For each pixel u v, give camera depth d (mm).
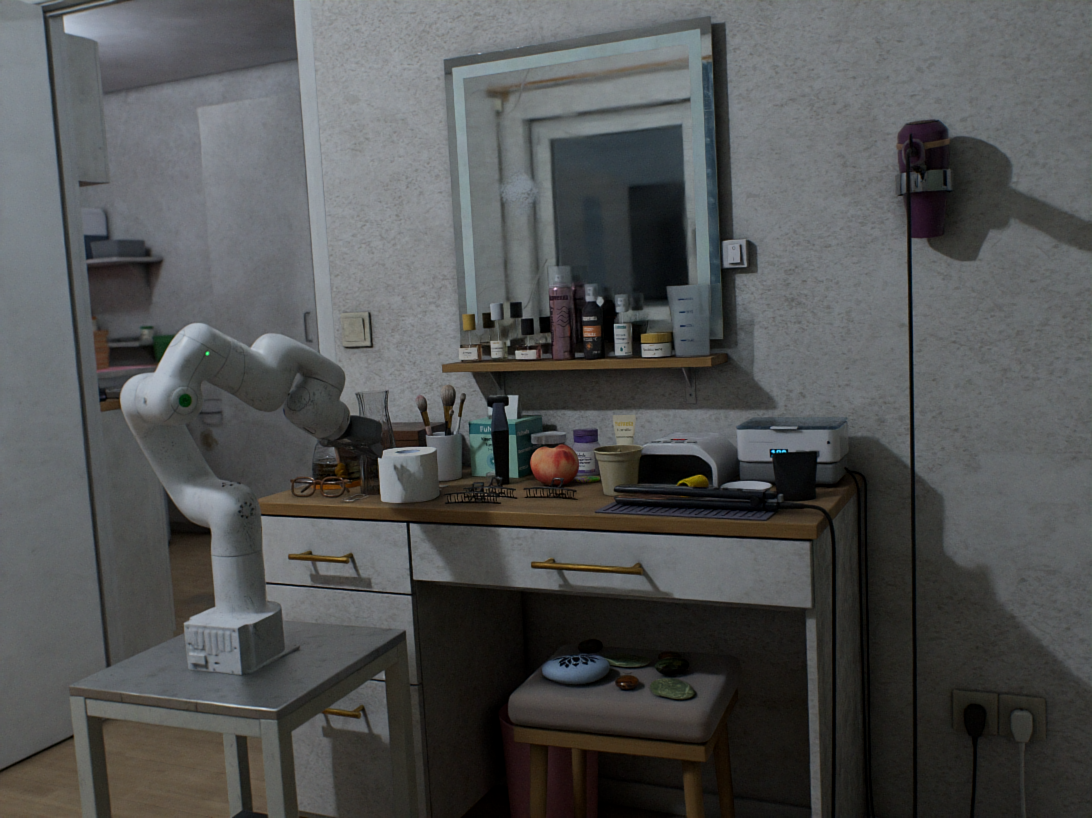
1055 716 1997
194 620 1686
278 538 2127
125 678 1657
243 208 4995
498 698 2320
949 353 2004
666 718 1756
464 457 2468
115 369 5158
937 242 1991
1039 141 1901
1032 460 1964
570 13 2240
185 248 5933
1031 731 1982
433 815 2070
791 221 2098
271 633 1695
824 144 2056
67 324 2941
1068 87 1872
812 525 1676
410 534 1994
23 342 2813
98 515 3074
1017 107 1909
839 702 1900
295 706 1533
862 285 2056
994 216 1945
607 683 1883
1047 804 2020
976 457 2004
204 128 5039
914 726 1759
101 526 3084
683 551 1772
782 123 2084
